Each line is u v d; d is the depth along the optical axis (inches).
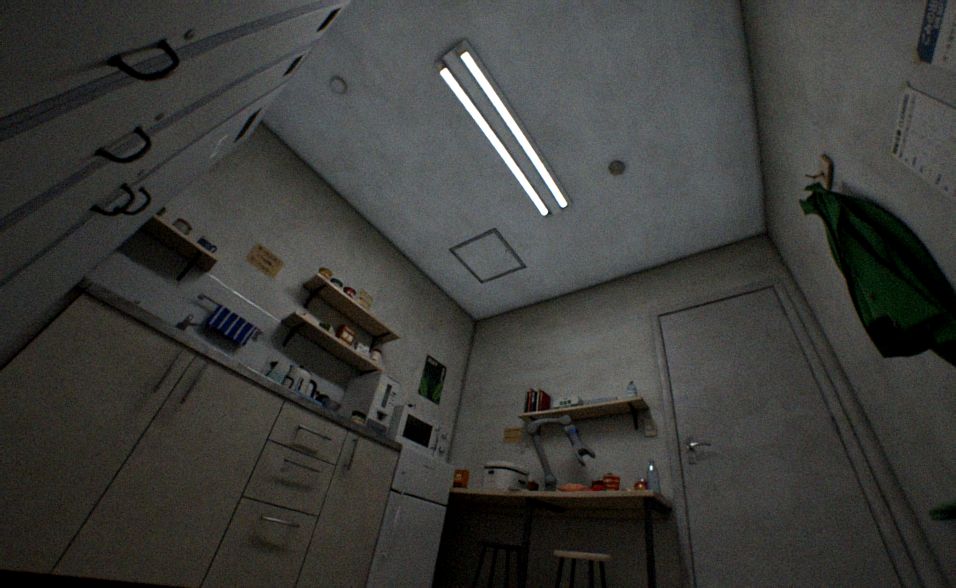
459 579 80.89
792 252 71.25
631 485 72.40
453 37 63.18
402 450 70.68
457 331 131.93
